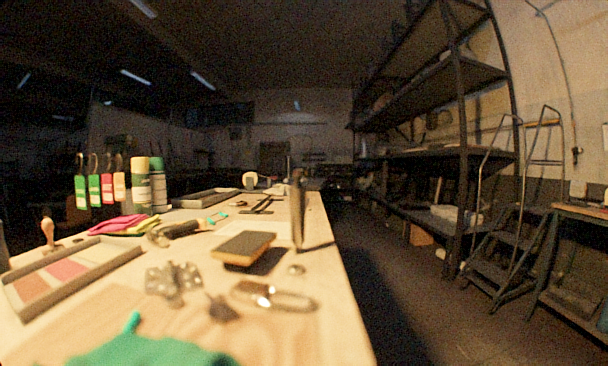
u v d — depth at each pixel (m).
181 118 7.983
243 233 0.388
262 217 0.678
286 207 0.851
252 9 3.223
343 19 3.672
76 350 0.070
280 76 6.855
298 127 8.157
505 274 1.158
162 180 0.657
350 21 3.730
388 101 3.423
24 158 3.158
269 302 0.222
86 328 0.103
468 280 1.480
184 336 0.153
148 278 0.238
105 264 0.224
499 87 1.868
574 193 0.695
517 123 1.553
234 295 0.231
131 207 2.197
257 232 0.398
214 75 6.123
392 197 3.499
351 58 5.503
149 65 4.562
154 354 0.108
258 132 8.135
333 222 4.048
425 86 2.429
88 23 1.818
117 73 4.340
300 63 5.891
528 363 0.513
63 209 2.797
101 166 2.282
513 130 1.599
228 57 5.141
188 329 0.164
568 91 0.817
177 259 0.328
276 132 8.153
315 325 0.194
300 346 0.163
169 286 0.221
